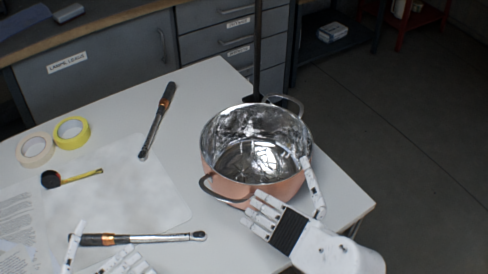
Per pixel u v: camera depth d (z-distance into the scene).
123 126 1.020
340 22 2.679
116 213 0.808
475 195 1.704
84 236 0.727
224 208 0.826
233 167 0.909
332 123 2.124
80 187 0.859
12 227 0.763
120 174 0.892
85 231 0.769
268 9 1.671
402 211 1.669
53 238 0.750
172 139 0.983
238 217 0.809
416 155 1.930
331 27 2.493
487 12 2.696
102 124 1.027
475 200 1.681
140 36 1.393
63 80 1.309
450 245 1.506
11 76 1.166
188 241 0.764
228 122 0.914
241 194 0.750
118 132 1.003
